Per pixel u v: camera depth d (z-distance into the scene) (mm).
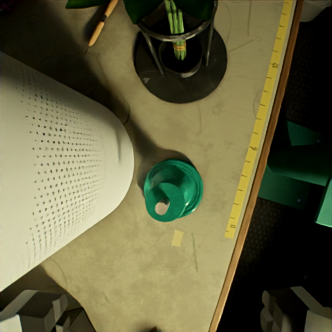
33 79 174
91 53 409
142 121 413
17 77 149
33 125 146
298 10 412
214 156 415
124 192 378
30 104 150
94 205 255
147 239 416
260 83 414
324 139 1310
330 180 488
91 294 417
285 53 415
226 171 416
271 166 1245
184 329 420
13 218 123
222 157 416
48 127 164
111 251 416
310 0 1074
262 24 412
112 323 418
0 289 141
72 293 416
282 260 1332
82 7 158
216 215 417
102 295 417
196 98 407
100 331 418
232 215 417
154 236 416
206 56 366
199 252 418
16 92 139
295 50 1312
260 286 1333
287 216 1327
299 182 1312
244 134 415
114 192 318
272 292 81
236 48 412
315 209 1329
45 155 154
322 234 1332
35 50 408
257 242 1328
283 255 1331
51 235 177
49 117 169
